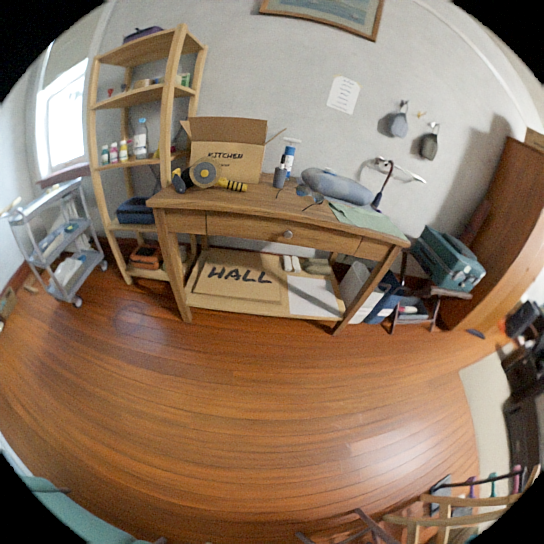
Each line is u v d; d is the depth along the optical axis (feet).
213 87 1.875
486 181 2.490
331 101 2.118
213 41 1.156
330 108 2.218
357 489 1.418
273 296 3.282
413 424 2.264
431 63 0.958
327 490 1.451
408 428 2.213
